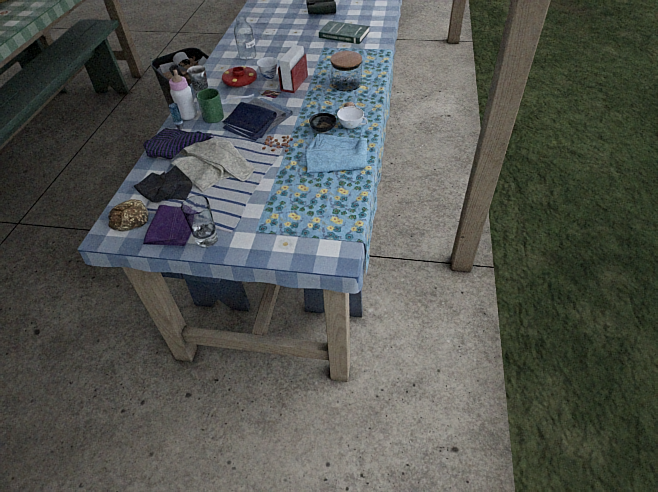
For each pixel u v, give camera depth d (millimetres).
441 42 3693
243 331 1993
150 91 3358
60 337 2008
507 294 2068
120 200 1449
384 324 1990
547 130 2916
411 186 2570
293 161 1545
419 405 1749
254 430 1711
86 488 1601
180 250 1300
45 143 2975
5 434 1737
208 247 1304
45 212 2542
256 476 1605
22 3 2561
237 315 2048
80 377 1879
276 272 1252
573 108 3065
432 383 1805
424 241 2296
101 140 2974
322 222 1351
